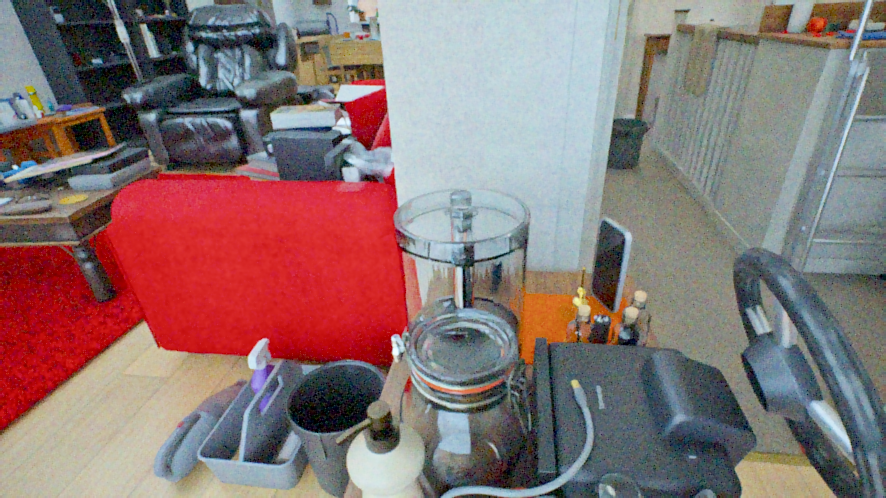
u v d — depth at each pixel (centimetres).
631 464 42.6
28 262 226.4
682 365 49.5
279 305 139.5
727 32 238.4
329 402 123.1
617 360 54.9
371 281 130.1
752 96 210.1
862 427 32.7
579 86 74.9
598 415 47.7
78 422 139.4
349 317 138.0
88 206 181.6
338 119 180.4
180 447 118.6
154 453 128.5
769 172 193.5
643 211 262.3
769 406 43.5
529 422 43.5
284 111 173.5
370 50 540.4
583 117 77.3
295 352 148.9
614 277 72.2
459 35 74.9
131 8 398.6
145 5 444.6
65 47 342.4
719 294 186.9
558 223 87.8
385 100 178.9
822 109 167.6
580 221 86.9
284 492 116.6
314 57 704.6
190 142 338.8
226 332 148.5
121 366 161.2
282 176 159.7
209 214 127.1
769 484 113.9
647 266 208.4
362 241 123.4
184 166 374.1
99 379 155.8
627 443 44.6
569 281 84.7
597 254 76.0
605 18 69.6
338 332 141.8
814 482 113.9
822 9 196.1
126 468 124.6
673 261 211.5
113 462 126.4
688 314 175.9
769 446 123.4
